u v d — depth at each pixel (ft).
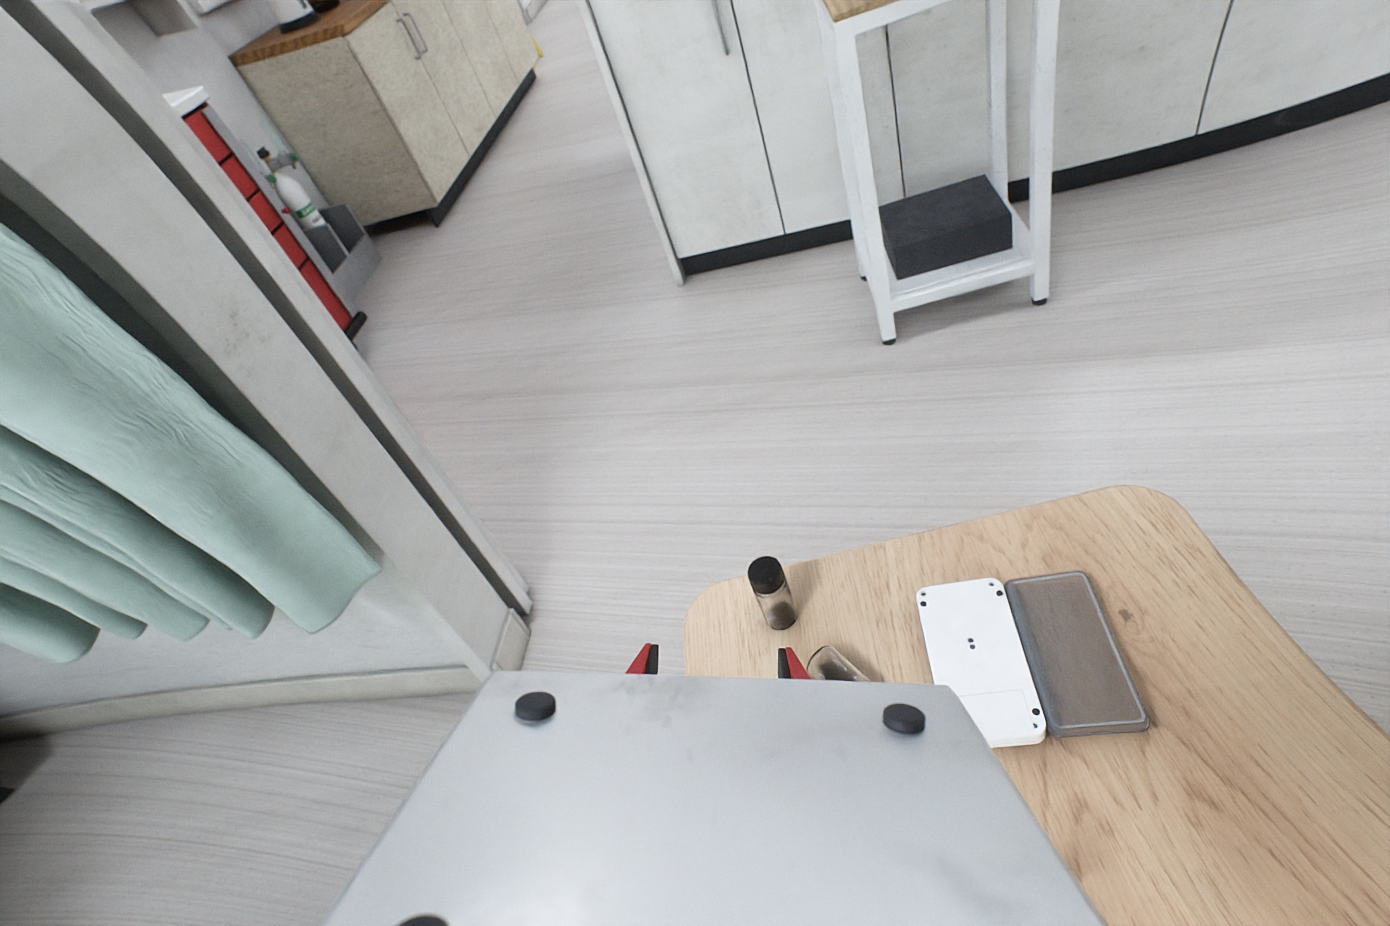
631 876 0.264
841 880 0.264
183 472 3.434
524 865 0.269
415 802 0.303
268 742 5.998
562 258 10.420
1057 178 7.820
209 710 6.390
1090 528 1.929
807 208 8.187
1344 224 6.383
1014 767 1.597
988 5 6.265
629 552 6.228
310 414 4.129
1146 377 5.867
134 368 3.268
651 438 7.164
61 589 4.286
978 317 6.944
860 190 6.059
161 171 3.531
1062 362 6.240
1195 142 7.483
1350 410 5.196
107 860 5.738
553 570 6.350
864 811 0.301
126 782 6.180
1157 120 7.249
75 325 3.113
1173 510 1.896
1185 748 1.536
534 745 0.345
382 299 11.262
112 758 6.407
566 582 6.210
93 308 3.119
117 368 3.231
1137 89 7.087
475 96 13.910
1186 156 7.572
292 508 3.879
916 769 0.330
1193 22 6.746
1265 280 6.203
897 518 5.646
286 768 5.768
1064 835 1.490
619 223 10.643
